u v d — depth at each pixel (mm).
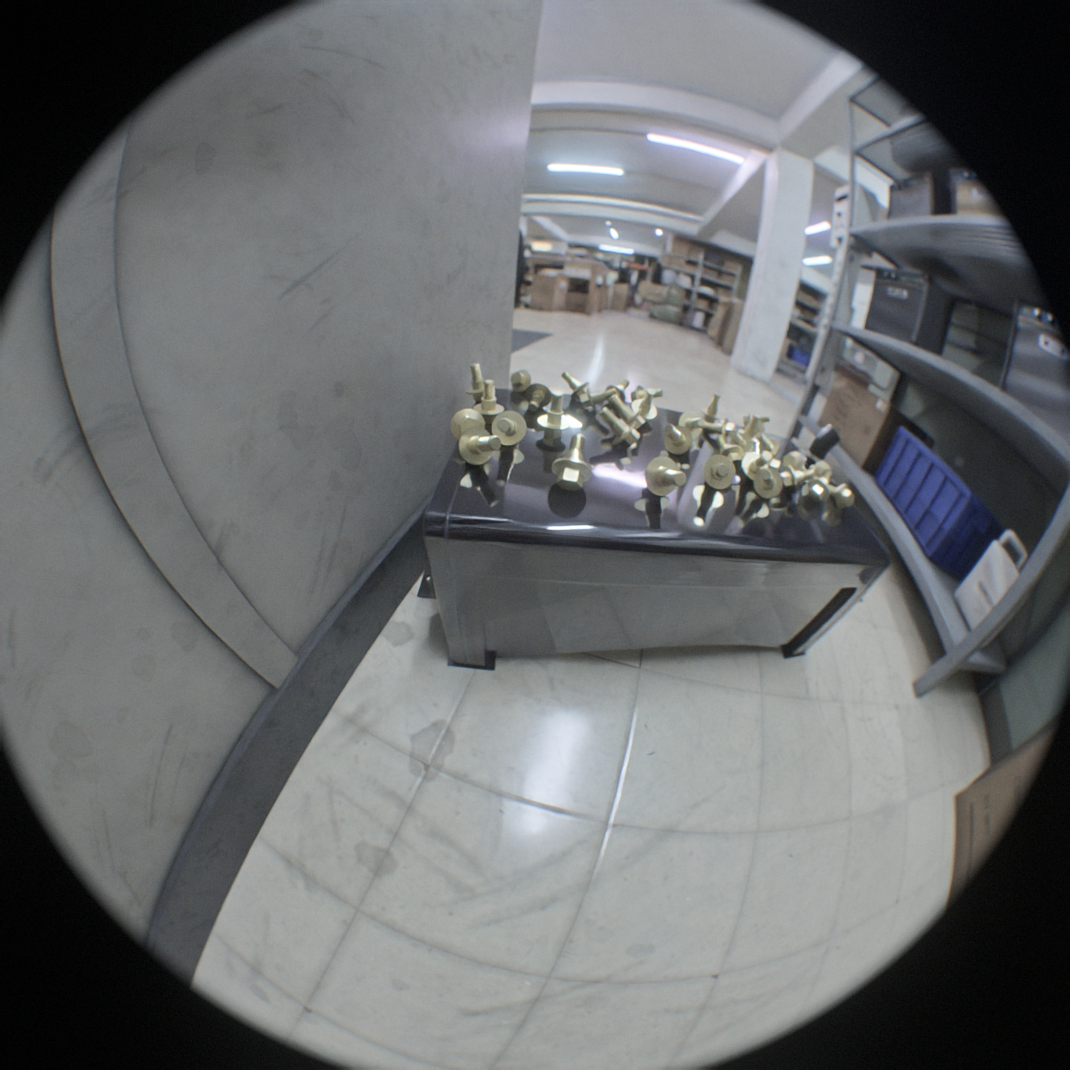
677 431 310
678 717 330
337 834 196
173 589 125
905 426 543
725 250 5161
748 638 350
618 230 7265
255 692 202
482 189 286
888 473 583
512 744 306
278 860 146
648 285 4831
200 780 121
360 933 110
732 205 2452
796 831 182
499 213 350
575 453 254
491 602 297
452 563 246
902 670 317
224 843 111
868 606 452
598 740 312
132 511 87
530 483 265
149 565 105
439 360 375
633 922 143
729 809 231
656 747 303
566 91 1011
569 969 102
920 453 431
